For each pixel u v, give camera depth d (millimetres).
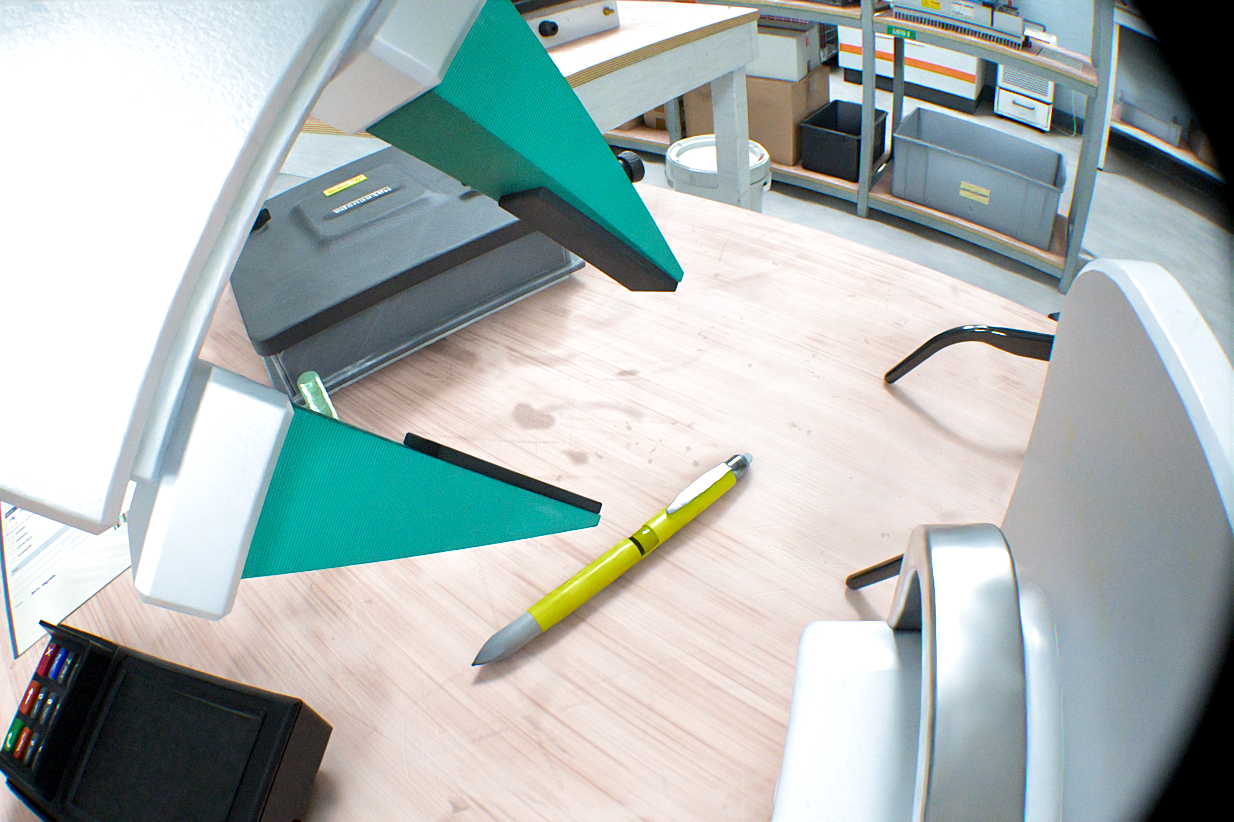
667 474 281
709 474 262
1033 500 95
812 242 394
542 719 213
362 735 217
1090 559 66
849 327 329
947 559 70
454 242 342
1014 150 1650
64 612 274
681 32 813
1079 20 1962
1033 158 1609
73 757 177
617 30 866
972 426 265
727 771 186
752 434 289
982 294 331
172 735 183
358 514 79
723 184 1181
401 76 70
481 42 77
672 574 246
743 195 1184
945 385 286
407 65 69
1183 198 1850
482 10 76
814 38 1888
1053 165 1562
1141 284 52
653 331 353
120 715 193
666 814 180
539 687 222
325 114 87
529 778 197
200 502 63
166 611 269
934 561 71
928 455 259
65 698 187
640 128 2439
